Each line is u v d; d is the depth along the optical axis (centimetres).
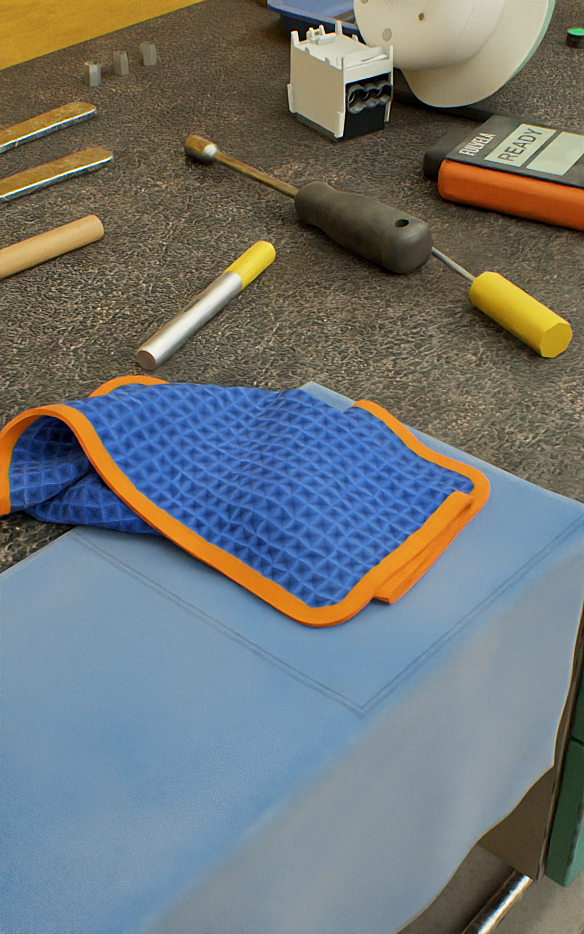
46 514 59.7
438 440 64.6
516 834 97.3
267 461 59.1
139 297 76.5
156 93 101.9
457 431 65.6
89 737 49.6
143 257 80.5
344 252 80.8
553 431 65.5
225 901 47.4
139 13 117.6
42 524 60.0
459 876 128.9
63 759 48.8
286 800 47.6
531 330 70.3
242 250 81.1
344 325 73.8
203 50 109.5
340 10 115.9
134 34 112.8
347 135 94.1
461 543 58.4
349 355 71.3
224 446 60.8
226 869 46.1
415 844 59.6
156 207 86.0
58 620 54.7
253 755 48.7
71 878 44.6
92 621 54.6
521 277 78.1
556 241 81.7
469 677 56.2
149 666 52.6
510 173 82.7
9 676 52.2
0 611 55.2
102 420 58.7
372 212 78.5
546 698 65.0
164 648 53.4
